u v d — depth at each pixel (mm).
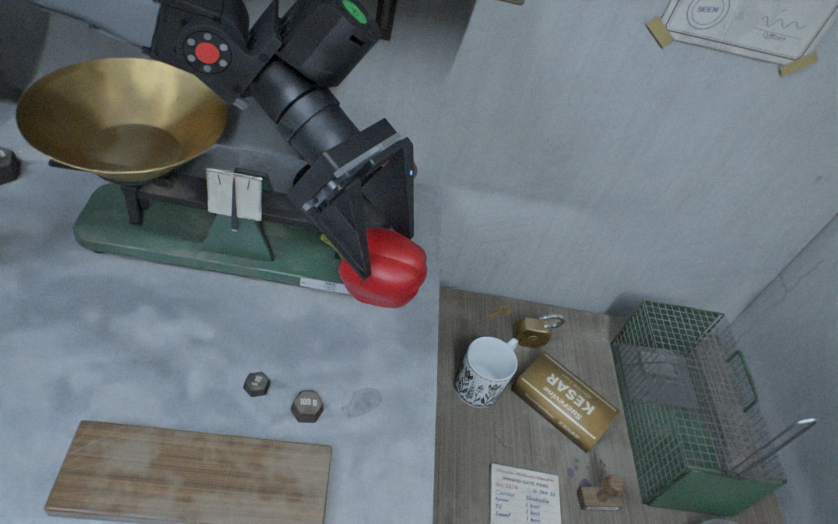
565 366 1092
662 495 908
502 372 1015
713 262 1103
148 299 734
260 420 662
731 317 1213
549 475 932
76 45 848
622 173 966
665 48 813
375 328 774
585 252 1099
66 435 610
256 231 732
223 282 773
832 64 819
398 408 706
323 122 541
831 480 930
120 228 758
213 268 762
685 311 1071
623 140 921
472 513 880
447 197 1019
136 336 698
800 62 813
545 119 901
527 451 965
